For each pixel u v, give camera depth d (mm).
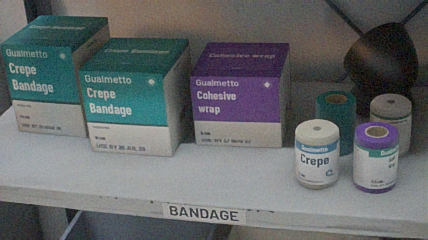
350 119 962
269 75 972
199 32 1243
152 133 1006
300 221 884
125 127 1013
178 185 952
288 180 941
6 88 1386
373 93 1057
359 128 896
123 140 1025
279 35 1207
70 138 1091
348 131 968
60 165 1021
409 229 849
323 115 963
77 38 1045
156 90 972
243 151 1017
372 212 862
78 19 1121
